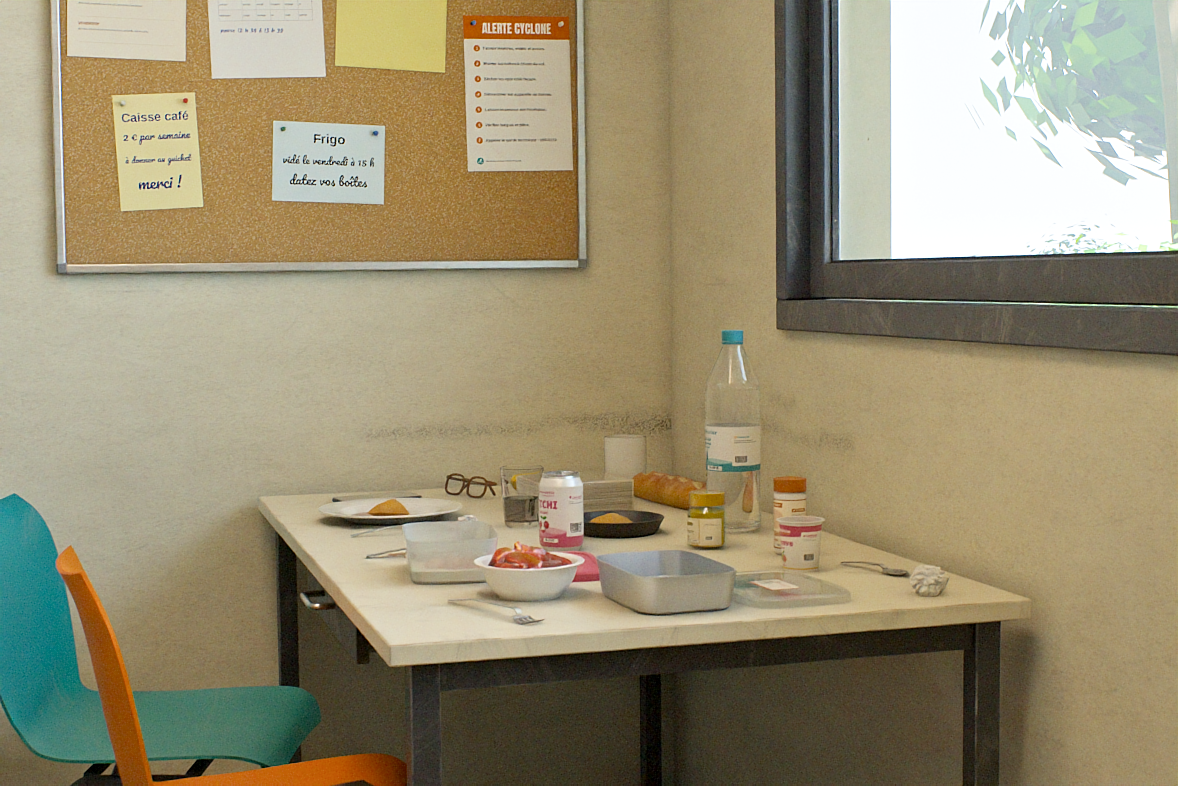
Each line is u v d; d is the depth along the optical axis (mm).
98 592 3212
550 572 2149
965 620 2116
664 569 2252
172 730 2709
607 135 3438
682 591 2066
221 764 3295
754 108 3039
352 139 3280
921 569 2174
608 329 3462
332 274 3301
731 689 3229
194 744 2610
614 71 3434
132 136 3166
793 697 2948
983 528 2312
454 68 3329
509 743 3454
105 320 3188
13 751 3185
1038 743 2192
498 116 3356
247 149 3227
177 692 2883
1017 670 2237
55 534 3184
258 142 3232
